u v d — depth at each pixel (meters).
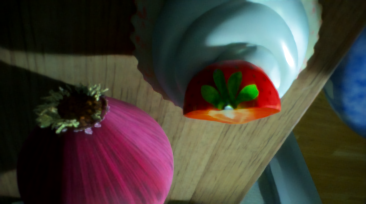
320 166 1.817
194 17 0.082
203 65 0.085
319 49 0.153
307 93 0.175
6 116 0.161
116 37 0.135
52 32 0.130
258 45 0.084
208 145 0.201
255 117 0.092
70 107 0.110
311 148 1.666
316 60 0.158
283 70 0.094
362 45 0.238
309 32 0.101
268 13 0.082
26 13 0.122
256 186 0.475
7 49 0.133
